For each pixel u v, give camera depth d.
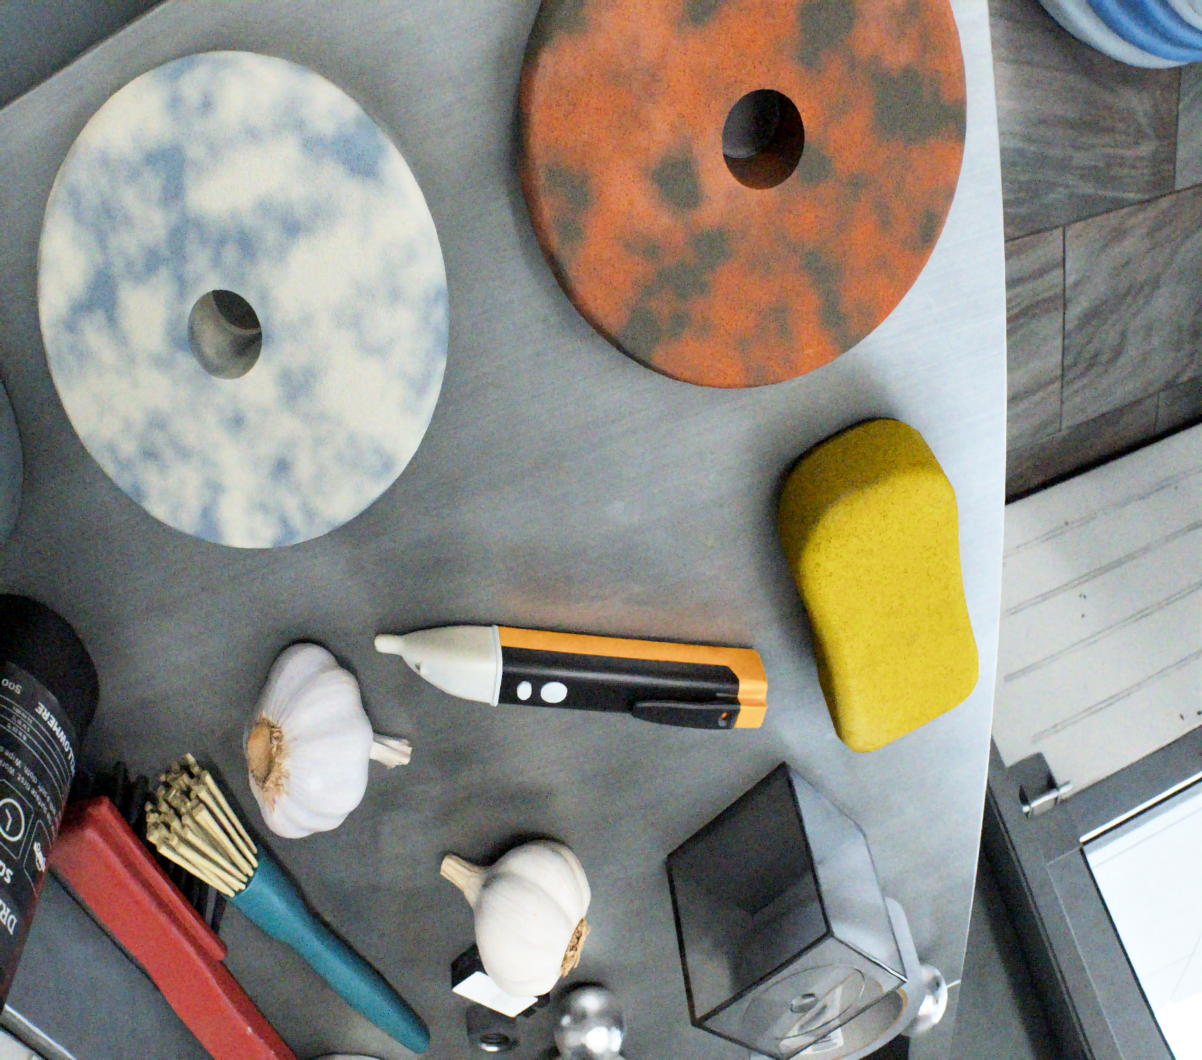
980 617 0.365
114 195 0.206
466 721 0.356
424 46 0.226
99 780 0.348
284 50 0.220
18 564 0.291
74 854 0.314
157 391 0.237
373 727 0.353
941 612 0.302
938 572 0.292
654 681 0.330
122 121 0.197
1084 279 1.290
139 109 0.196
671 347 0.252
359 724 0.309
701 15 0.206
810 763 0.397
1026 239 1.246
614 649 0.335
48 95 0.212
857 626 0.299
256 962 0.439
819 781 0.405
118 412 0.239
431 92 0.233
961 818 0.443
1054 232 1.243
